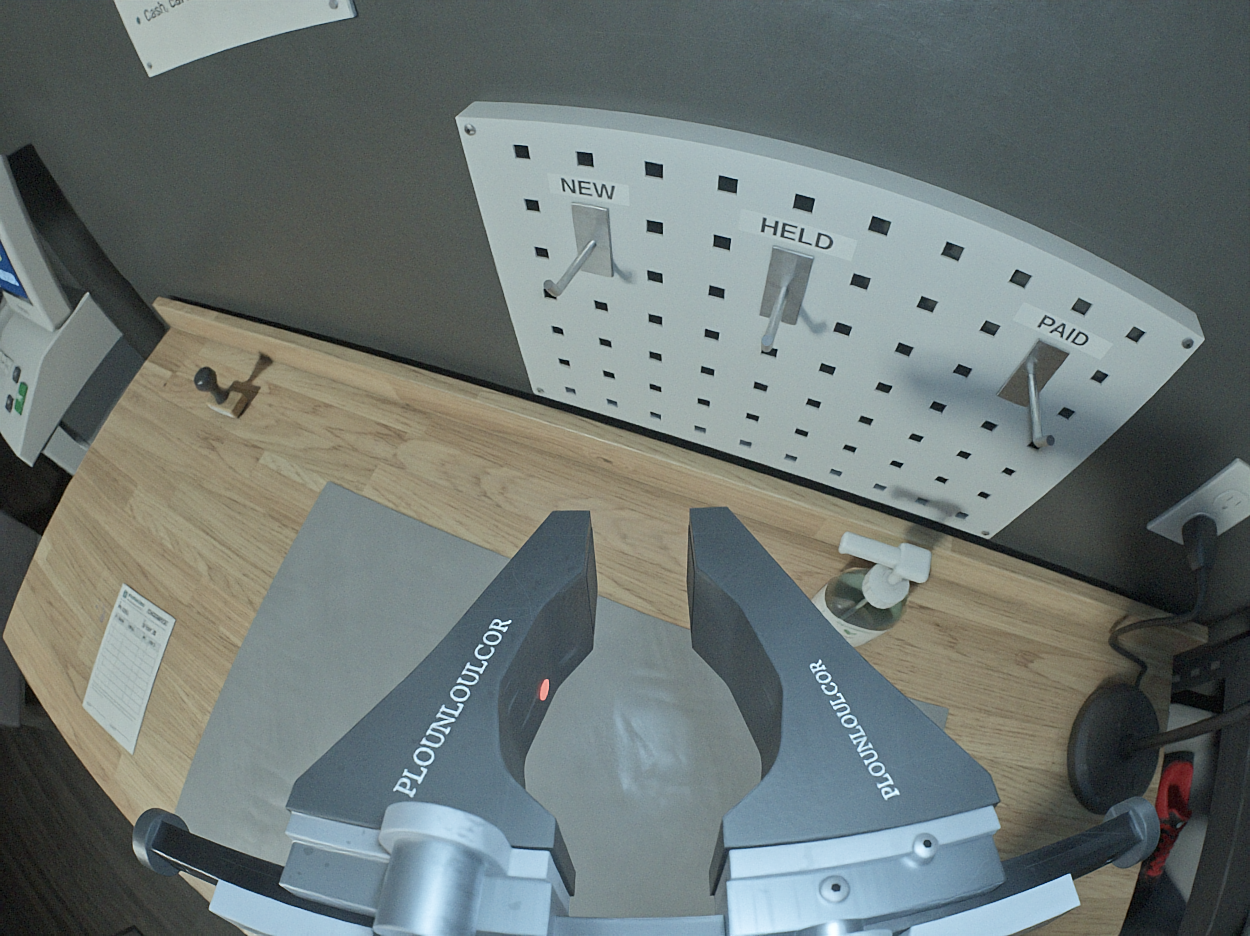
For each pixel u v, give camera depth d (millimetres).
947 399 311
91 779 1112
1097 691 410
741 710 108
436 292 454
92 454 612
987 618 466
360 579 514
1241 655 346
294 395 627
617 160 260
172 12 221
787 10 177
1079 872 54
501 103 267
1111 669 423
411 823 55
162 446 607
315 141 330
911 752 71
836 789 68
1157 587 387
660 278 352
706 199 263
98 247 639
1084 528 375
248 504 559
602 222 299
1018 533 424
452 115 284
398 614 496
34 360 575
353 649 481
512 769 85
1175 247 169
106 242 609
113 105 324
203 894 351
